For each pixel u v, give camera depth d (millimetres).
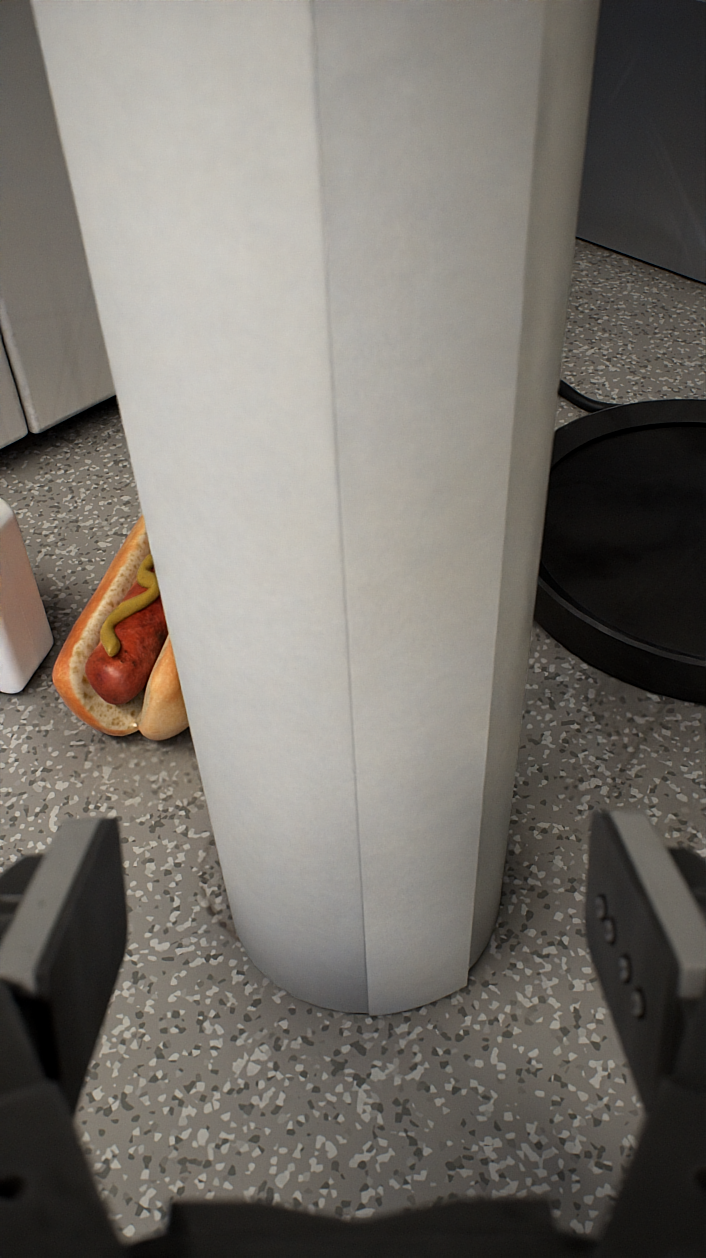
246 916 318
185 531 208
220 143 147
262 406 177
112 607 404
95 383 545
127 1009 334
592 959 149
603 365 584
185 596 225
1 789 397
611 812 145
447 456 186
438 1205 86
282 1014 331
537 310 181
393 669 220
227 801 275
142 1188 296
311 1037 325
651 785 385
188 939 350
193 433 187
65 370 528
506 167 154
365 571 200
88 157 164
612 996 137
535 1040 321
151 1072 319
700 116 586
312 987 321
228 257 159
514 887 358
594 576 441
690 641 413
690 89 582
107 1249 74
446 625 215
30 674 428
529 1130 303
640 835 139
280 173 148
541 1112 306
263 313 164
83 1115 311
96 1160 302
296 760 243
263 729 239
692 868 138
